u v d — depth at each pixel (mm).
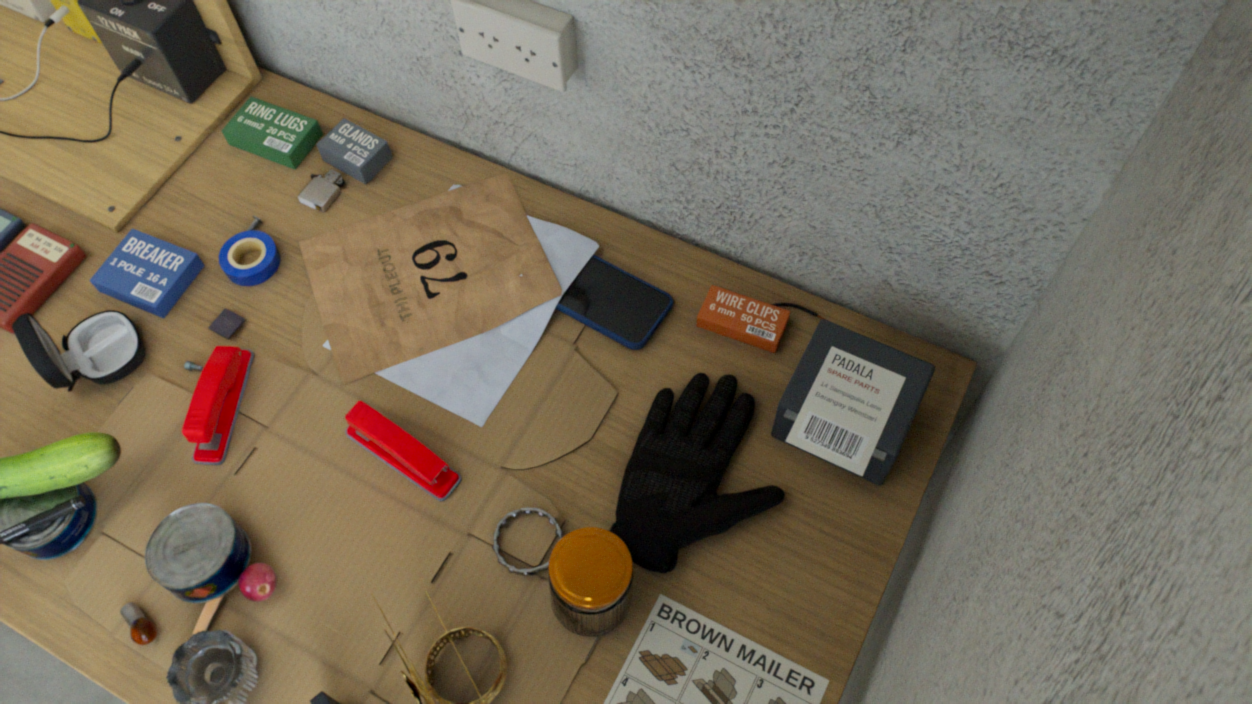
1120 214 680
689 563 953
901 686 712
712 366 1057
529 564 954
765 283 1106
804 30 820
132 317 1108
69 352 1061
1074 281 759
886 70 812
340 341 1079
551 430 1022
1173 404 361
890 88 825
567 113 1069
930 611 736
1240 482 268
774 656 907
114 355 1079
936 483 1145
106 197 1178
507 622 927
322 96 1263
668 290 1105
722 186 1040
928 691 595
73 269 1138
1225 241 388
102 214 1166
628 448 1013
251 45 1280
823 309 1087
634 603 935
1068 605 380
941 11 742
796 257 1076
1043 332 806
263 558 964
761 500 952
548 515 967
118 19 1156
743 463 1001
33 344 987
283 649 921
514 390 1046
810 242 1043
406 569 955
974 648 518
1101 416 467
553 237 1126
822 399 950
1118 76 713
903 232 960
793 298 1095
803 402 950
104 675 916
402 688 900
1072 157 790
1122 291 552
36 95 1263
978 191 869
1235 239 376
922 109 826
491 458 1009
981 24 734
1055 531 456
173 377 1069
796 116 905
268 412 1042
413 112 1219
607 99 1017
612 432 1022
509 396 1043
